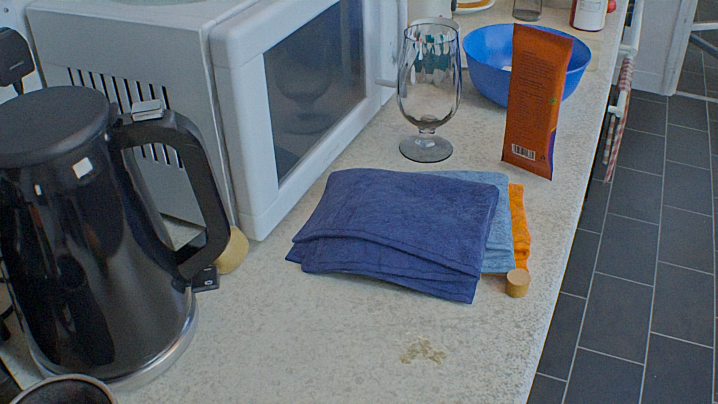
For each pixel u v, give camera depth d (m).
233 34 0.532
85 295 0.463
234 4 0.585
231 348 0.569
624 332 1.713
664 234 2.063
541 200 0.748
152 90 0.613
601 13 1.170
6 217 0.423
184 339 0.555
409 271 0.616
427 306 0.610
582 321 1.757
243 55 0.549
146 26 0.562
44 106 0.459
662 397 1.519
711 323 1.718
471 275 0.606
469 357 0.556
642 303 1.803
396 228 0.638
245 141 0.593
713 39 3.539
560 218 0.718
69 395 0.429
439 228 0.635
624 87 1.780
